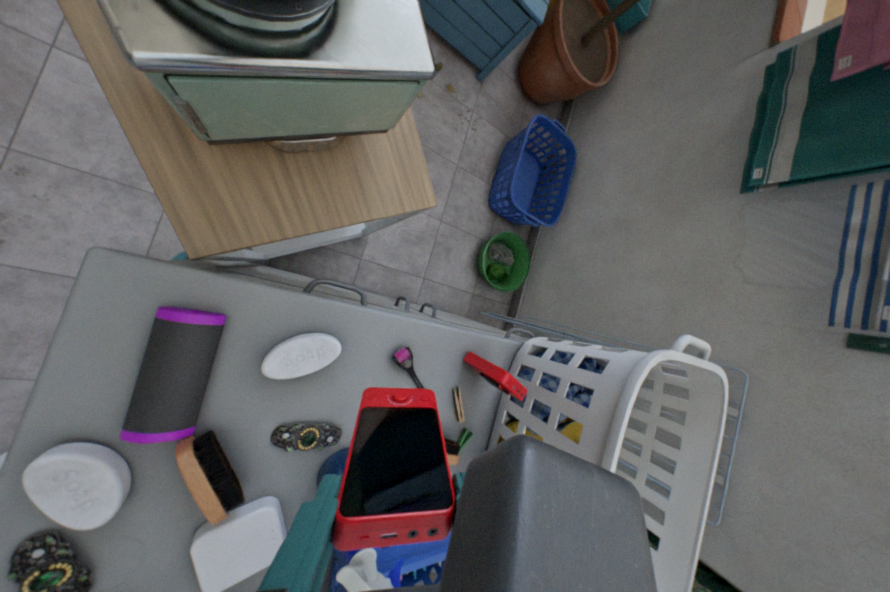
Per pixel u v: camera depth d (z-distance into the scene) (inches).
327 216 18.79
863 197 27.22
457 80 58.54
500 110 64.79
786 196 34.45
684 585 20.86
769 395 31.15
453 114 58.70
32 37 31.32
